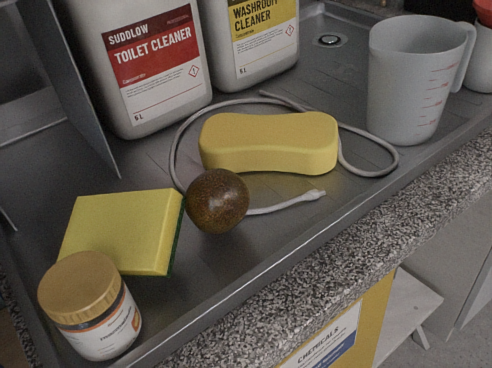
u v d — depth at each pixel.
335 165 0.591
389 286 0.707
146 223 0.439
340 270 0.471
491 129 0.628
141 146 0.665
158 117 0.669
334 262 0.480
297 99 0.724
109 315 0.373
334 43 0.864
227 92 0.752
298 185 0.569
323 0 0.971
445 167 0.577
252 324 0.433
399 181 0.533
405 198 0.542
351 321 0.678
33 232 0.549
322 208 0.535
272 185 0.573
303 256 0.478
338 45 0.854
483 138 0.614
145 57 0.602
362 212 0.514
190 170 0.612
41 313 0.455
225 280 0.469
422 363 1.277
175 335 0.401
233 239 0.511
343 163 0.583
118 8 0.547
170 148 0.655
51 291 0.366
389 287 0.709
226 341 0.422
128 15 0.557
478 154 0.590
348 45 0.854
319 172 0.572
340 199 0.544
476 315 1.372
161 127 0.685
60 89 0.651
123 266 0.428
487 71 0.662
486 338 1.315
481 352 1.285
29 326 0.419
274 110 0.706
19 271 0.484
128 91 0.615
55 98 0.704
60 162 0.654
